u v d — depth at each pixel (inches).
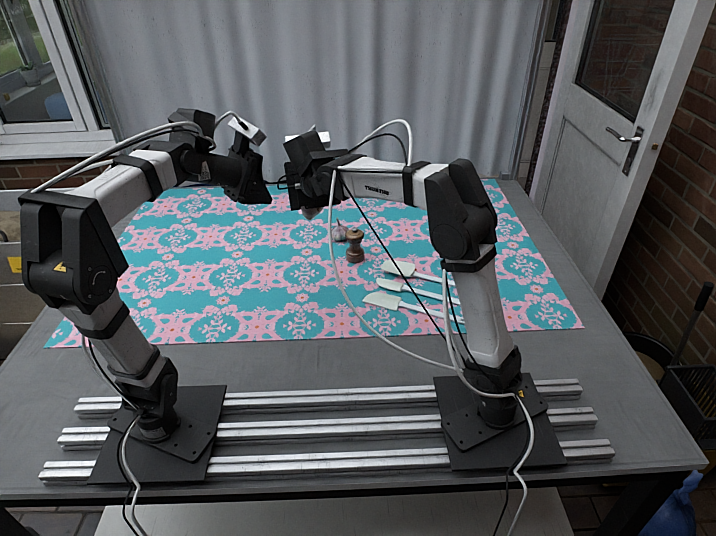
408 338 40.98
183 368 38.55
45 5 78.98
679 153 70.82
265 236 54.62
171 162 27.27
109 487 30.25
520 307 43.84
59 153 89.52
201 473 29.54
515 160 63.97
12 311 80.13
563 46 91.80
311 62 56.68
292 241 53.65
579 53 78.29
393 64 57.46
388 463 30.19
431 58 57.46
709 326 65.48
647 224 79.37
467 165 25.95
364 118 61.47
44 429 33.86
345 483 30.35
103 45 54.74
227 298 45.59
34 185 94.96
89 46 53.04
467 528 51.20
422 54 57.27
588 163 77.21
